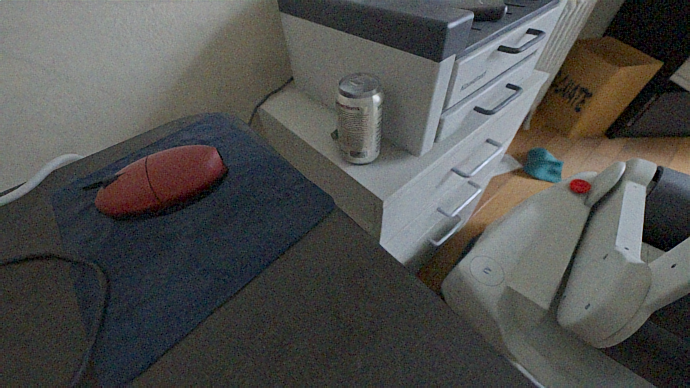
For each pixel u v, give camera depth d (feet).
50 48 1.183
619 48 3.892
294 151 1.774
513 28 1.194
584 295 1.355
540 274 1.679
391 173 1.277
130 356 0.487
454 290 1.895
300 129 1.586
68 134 1.388
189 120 1.046
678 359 1.066
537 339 1.661
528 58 1.520
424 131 1.176
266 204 0.706
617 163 1.865
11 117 1.224
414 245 2.067
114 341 0.507
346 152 1.273
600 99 3.738
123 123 1.517
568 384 1.450
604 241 1.528
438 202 1.808
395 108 1.226
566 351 1.608
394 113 1.250
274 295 0.550
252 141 0.901
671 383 1.109
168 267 0.604
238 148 0.881
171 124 1.037
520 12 1.222
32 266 0.649
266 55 1.831
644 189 1.750
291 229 0.646
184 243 0.645
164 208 0.688
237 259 0.603
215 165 0.727
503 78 1.400
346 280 0.559
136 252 0.639
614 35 4.125
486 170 2.234
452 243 3.220
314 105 1.757
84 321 0.537
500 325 1.567
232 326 0.516
